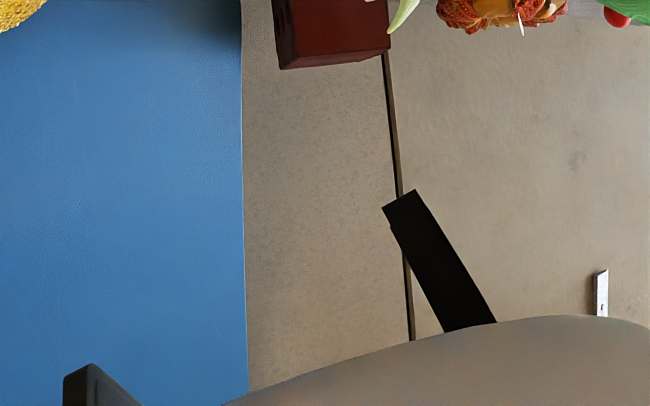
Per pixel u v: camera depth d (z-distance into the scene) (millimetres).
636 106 726
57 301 318
